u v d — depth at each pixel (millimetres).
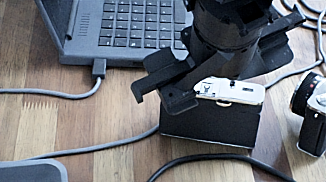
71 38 822
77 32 835
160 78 568
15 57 815
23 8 897
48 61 813
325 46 872
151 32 842
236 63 541
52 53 826
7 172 651
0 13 885
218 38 497
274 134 738
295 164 704
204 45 522
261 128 744
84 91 774
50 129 723
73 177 672
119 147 708
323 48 868
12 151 694
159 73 570
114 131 726
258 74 620
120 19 860
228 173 689
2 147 698
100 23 853
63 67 806
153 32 842
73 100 761
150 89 573
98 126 731
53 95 766
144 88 565
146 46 819
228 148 717
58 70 801
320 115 677
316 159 712
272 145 724
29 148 699
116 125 734
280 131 742
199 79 552
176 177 680
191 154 706
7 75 788
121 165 688
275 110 768
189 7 523
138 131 728
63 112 745
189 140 722
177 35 840
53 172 656
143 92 572
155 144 715
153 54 598
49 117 737
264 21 470
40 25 870
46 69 801
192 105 582
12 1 909
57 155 691
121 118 743
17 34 852
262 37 595
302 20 602
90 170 680
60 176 644
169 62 587
